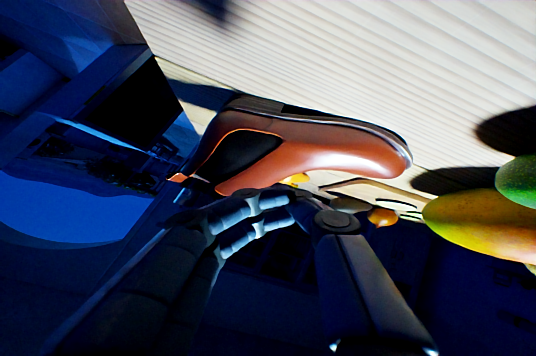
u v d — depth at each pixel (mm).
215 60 163
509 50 89
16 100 1883
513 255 173
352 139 178
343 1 92
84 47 1375
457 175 220
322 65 132
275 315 2102
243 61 153
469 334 1774
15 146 2031
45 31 1335
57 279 1762
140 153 7229
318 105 177
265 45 131
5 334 1236
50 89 2083
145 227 2006
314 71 140
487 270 1908
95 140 7087
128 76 1042
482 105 122
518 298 1642
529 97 108
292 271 2041
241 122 186
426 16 87
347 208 443
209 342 1723
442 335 1932
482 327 1728
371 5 90
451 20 86
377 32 100
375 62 117
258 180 182
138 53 1074
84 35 1228
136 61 1045
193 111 292
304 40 118
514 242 166
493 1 76
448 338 1881
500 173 132
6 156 2009
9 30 1493
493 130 139
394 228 2081
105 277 1843
